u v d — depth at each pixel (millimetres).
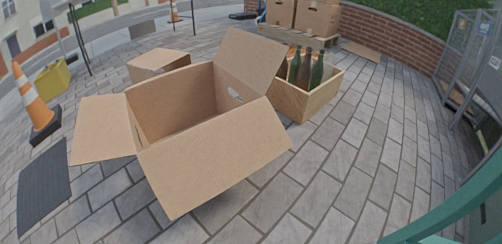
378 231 399
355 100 935
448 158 580
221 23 2354
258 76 478
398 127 768
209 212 470
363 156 630
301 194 522
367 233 401
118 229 385
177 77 577
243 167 379
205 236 414
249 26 2187
